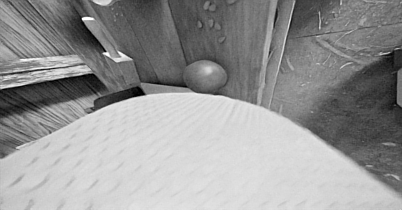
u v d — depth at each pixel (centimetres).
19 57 37.4
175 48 22.6
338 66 66.1
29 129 43.0
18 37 36.3
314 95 82.3
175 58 24.5
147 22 22.4
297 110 96.3
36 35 38.5
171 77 30.2
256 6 12.0
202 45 18.7
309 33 64.3
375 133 76.2
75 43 38.7
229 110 6.1
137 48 30.6
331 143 97.9
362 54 58.5
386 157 81.4
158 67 30.7
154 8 19.4
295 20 64.2
